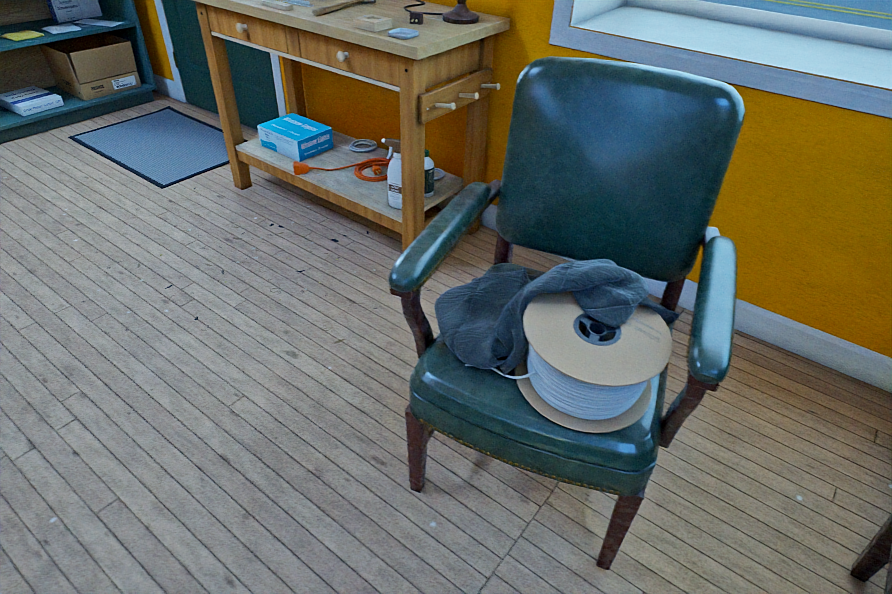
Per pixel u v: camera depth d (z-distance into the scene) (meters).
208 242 2.390
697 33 1.872
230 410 1.696
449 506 1.471
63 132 3.214
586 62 1.274
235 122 2.570
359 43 1.817
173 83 3.592
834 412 1.757
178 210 2.586
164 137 3.188
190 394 1.740
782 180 1.736
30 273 2.189
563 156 1.341
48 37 3.038
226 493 1.483
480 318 1.287
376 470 1.548
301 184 2.445
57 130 3.233
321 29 1.889
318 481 1.517
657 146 1.255
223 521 1.421
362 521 1.432
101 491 1.476
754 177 1.781
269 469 1.541
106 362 1.834
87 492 1.473
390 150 2.101
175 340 1.923
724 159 1.236
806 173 1.688
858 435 1.690
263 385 1.777
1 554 1.341
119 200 2.640
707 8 2.029
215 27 2.283
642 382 1.078
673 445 1.642
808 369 1.901
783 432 1.690
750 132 1.728
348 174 2.425
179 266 2.252
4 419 1.646
